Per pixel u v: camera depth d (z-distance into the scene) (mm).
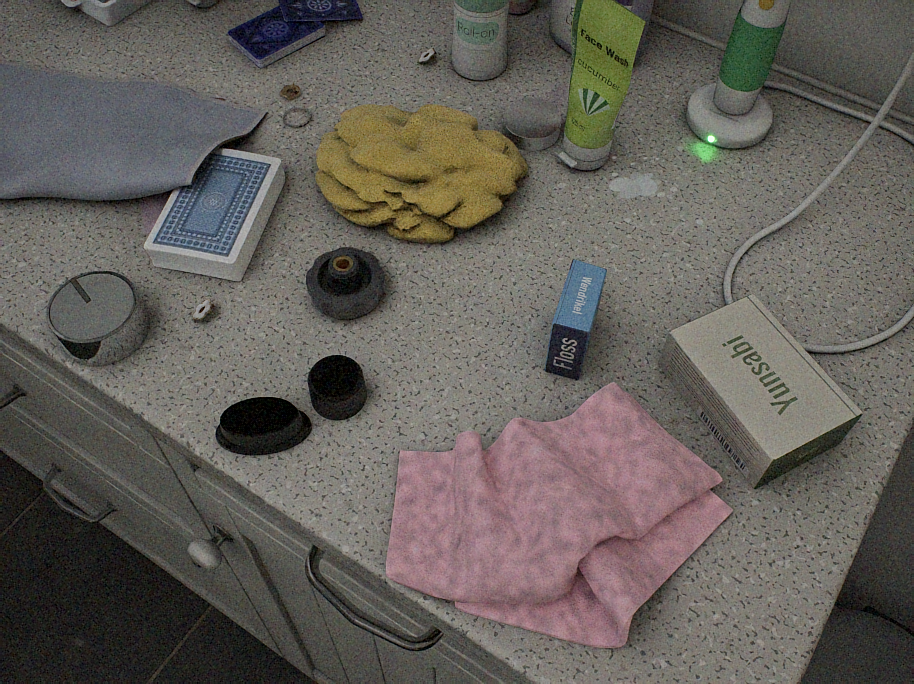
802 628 429
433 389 501
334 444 482
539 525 417
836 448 482
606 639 420
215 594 1148
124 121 593
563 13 636
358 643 809
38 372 719
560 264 551
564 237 563
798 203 580
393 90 637
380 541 452
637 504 439
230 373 506
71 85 634
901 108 621
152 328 522
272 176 564
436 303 534
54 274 544
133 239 559
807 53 631
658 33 674
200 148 563
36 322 524
